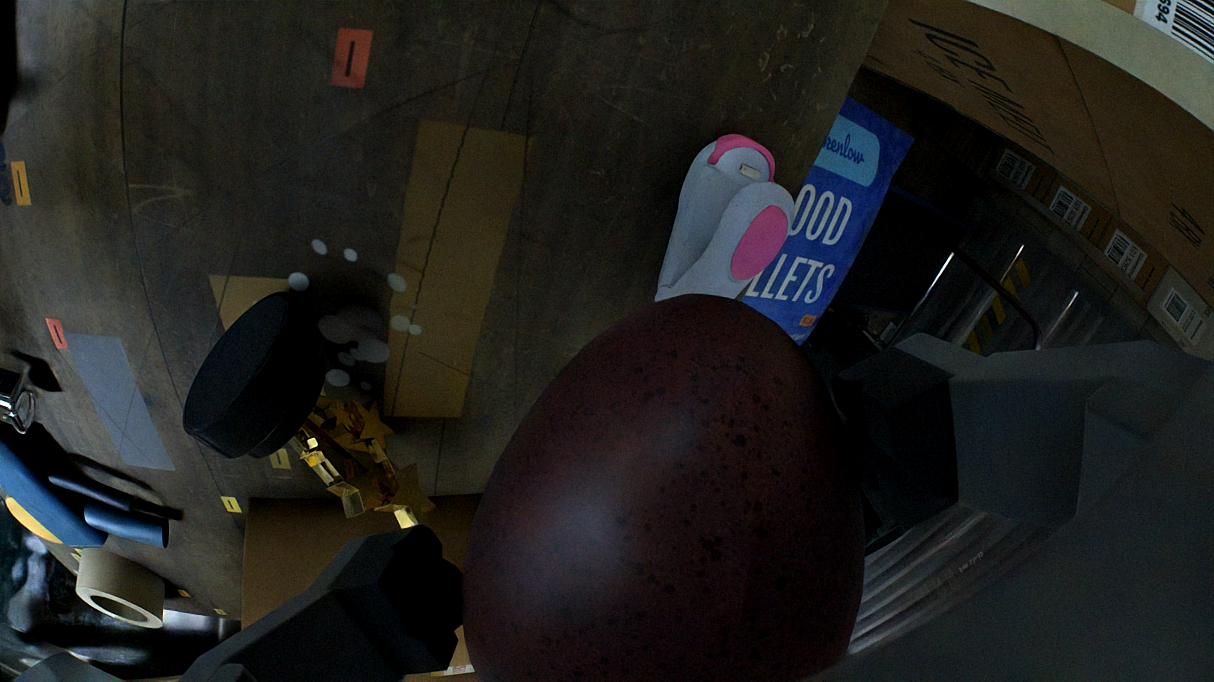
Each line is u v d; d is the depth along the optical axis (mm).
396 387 253
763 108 213
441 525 314
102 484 195
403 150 175
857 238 595
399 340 234
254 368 144
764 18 182
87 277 140
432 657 53
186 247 159
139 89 111
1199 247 151
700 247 227
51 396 158
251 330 168
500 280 232
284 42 130
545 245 227
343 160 168
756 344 55
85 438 186
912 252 1559
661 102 197
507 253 223
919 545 1893
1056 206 1177
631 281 259
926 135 1433
